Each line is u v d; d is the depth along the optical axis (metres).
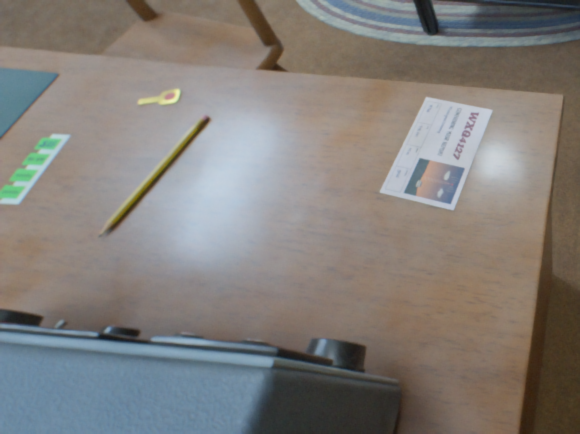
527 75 1.547
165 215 0.484
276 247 0.460
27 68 0.608
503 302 0.421
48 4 1.849
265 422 0.198
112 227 0.480
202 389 0.198
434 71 1.576
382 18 1.722
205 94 0.572
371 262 0.447
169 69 0.598
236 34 1.057
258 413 0.195
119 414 0.195
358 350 0.345
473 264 0.442
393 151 0.515
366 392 0.299
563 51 1.603
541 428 1.005
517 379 0.387
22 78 0.596
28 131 0.552
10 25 1.790
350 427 0.280
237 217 0.479
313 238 0.463
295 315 0.423
